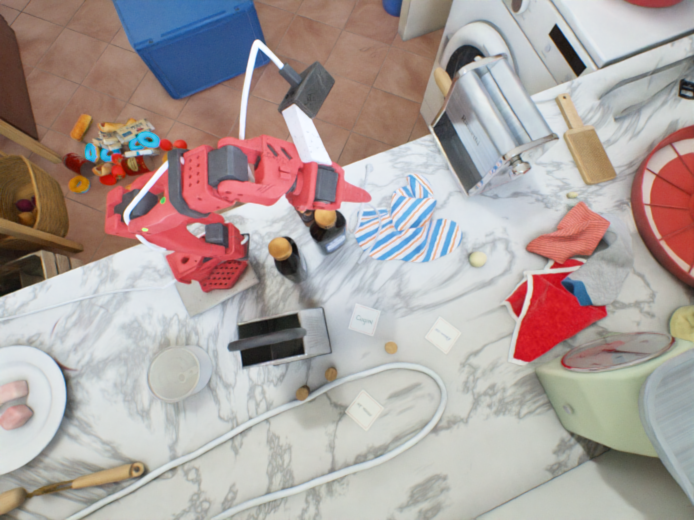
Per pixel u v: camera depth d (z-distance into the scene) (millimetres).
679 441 321
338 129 1622
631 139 622
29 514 477
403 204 575
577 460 496
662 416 326
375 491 485
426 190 591
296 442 500
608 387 395
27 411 492
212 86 1678
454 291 554
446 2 1613
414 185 583
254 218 583
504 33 931
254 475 490
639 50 714
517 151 454
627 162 611
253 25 1496
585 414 439
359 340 535
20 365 516
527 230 579
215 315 544
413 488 486
